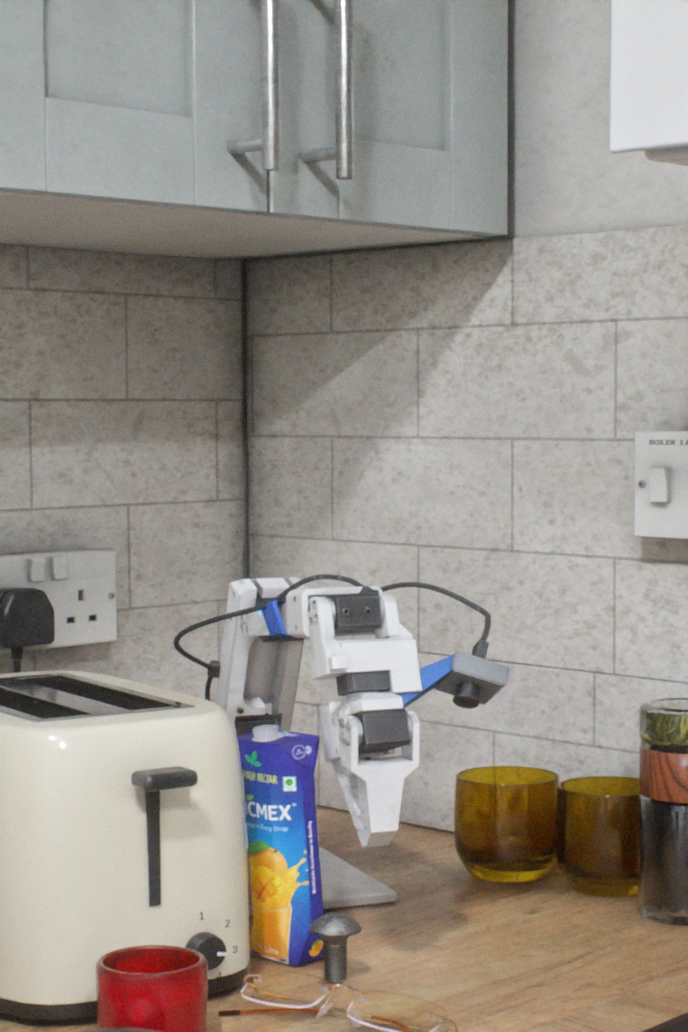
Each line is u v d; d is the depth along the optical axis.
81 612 1.578
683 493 1.384
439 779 1.604
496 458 1.541
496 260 1.530
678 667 1.430
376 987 1.174
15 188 1.169
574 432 1.485
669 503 1.393
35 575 1.537
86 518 1.623
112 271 1.629
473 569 1.565
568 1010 1.128
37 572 1.538
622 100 1.082
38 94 1.177
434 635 1.599
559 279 1.487
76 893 1.094
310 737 1.217
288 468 1.709
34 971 1.094
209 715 1.151
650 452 1.402
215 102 1.277
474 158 1.460
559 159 1.492
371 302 1.627
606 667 1.477
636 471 1.412
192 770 1.101
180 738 1.131
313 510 1.690
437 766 1.605
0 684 1.268
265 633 1.270
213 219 1.353
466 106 1.451
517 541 1.531
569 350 1.484
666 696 1.439
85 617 1.581
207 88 1.271
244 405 1.754
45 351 1.584
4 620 1.490
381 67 1.396
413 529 1.608
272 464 1.723
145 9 1.242
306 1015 1.120
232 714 1.362
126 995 1.028
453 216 1.447
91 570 1.583
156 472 1.674
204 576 1.718
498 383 1.535
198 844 1.133
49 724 1.112
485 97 1.465
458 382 1.565
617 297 1.450
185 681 1.709
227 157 1.287
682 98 1.055
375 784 1.152
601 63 1.459
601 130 1.462
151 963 1.081
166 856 1.122
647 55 1.069
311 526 1.693
